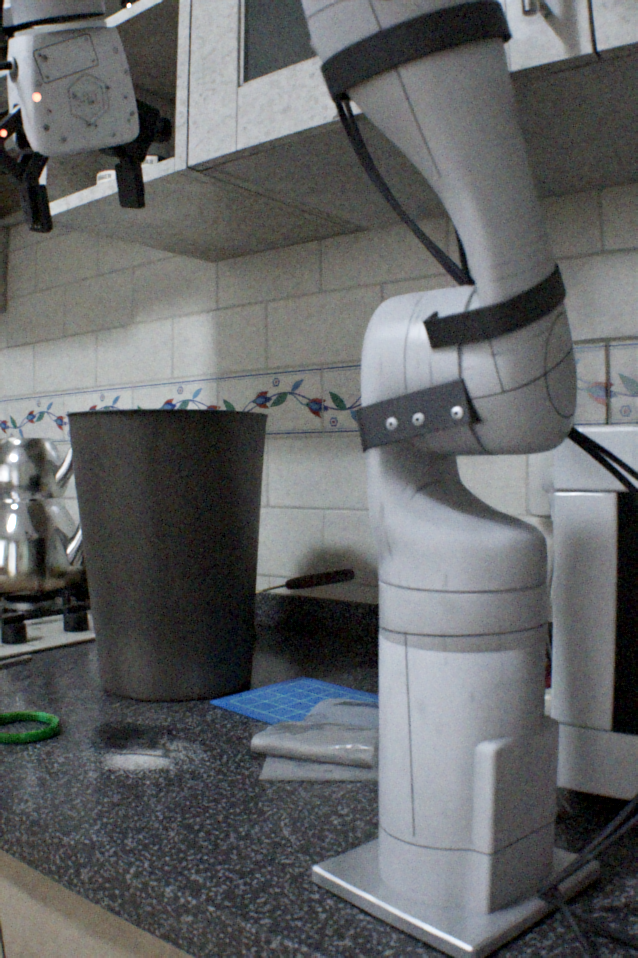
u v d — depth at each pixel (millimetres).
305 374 1150
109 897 466
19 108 588
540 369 380
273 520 1188
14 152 1210
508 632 393
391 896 406
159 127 954
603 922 382
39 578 1176
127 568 780
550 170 834
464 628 391
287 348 1169
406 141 358
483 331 371
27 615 1131
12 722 723
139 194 682
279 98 752
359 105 369
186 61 830
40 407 1542
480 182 351
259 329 1201
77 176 1025
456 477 463
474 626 390
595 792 517
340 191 917
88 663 953
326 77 365
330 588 1127
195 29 822
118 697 815
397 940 379
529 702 401
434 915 384
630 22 547
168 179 862
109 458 764
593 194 895
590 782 519
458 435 406
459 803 391
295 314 1160
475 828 388
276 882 443
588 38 567
